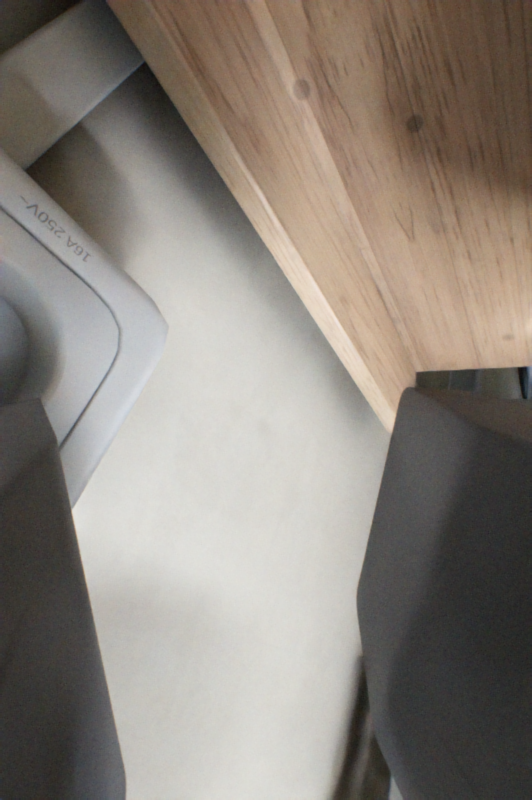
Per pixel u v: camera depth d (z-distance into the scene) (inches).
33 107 4.45
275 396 8.79
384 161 7.51
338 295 8.47
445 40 5.77
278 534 8.80
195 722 6.77
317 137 7.55
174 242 6.58
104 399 3.89
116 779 2.32
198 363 6.96
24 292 3.49
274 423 8.75
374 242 9.13
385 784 13.55
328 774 10.41
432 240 8.59
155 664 6.14
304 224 7.40
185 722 6.59
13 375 3.75
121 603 5.69
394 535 2.80
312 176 7.67
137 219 6.01
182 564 6.60
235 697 7.58
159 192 6.35
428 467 2.29
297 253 7.22
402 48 6.01
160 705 6.20
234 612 7.60
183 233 6.74
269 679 8.45
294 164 7.16
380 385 10.31
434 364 12.17
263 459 8.41
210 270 7.24
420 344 11.60
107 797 2.11
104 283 3.91
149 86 6.23
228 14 5.79
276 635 8.67
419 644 2.35
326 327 8.70
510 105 6.16
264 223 6.83
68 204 5.17
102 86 5.13
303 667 9.53
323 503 10.44
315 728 9.92
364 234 9.04
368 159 7.58
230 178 6.29
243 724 7.75
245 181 6.25
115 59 5.29
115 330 3.99
